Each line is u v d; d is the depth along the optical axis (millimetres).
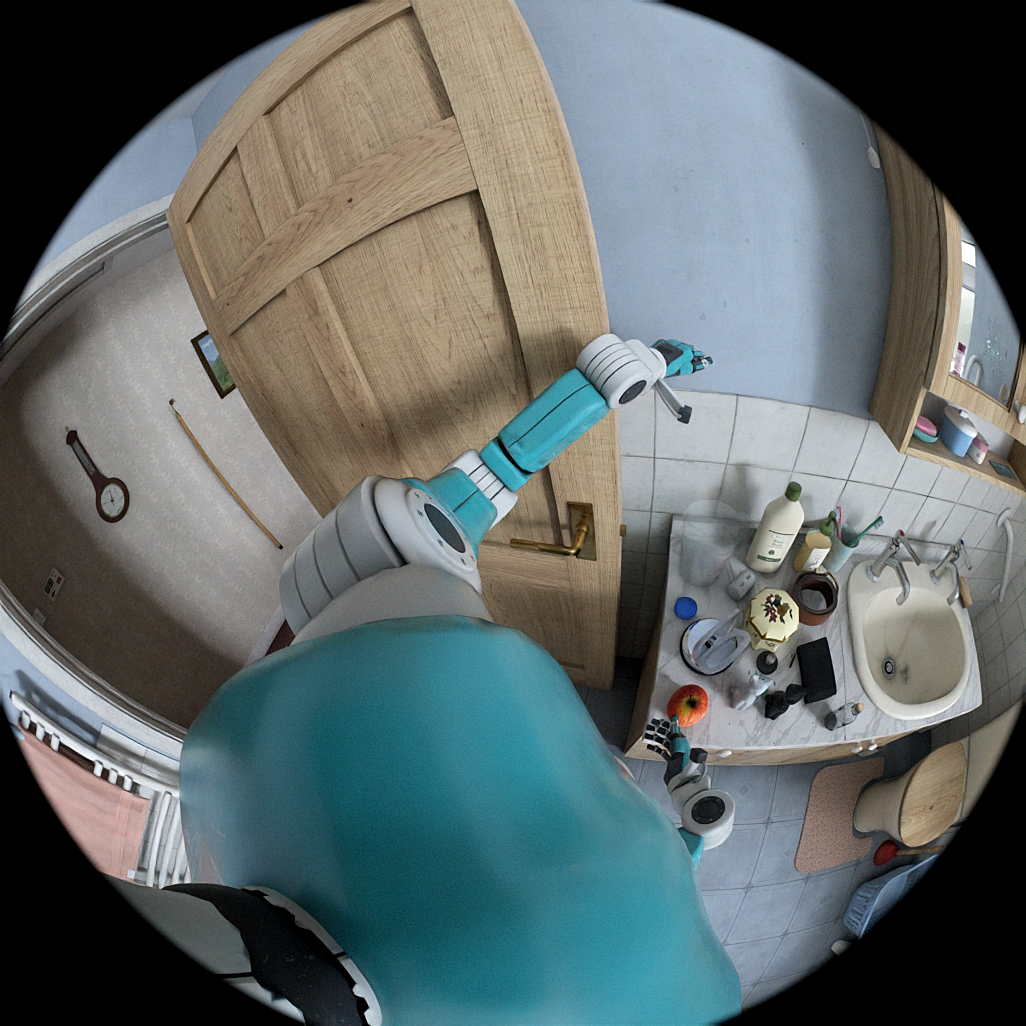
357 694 54
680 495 671
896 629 457
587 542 612
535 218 255
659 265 369
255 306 433
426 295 377
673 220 306
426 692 57
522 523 670
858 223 144
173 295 857
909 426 234
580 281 298
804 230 215
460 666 64
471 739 51
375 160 215
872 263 176
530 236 273
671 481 654
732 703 455
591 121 213
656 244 345
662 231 326
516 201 243
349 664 59
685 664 533
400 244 323
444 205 271
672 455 609
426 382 492
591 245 264
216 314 466
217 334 515
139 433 926
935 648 325
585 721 80
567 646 1068
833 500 506
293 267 358
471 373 455
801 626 494
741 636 495
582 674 1205
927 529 386
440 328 412
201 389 1243
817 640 438
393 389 523
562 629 977
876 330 249
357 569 122
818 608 501
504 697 63
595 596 749
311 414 647
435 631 70
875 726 283
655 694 514
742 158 178
